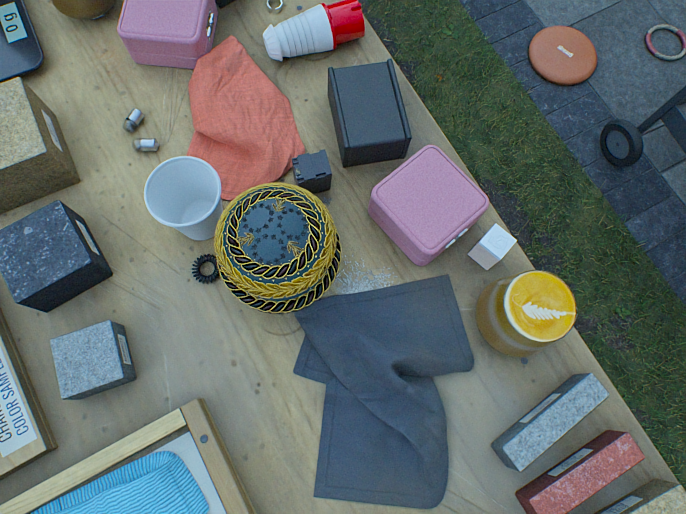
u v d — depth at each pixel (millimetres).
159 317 567
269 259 453
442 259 597
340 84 601
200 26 615
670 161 1605
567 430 508
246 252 455
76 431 530
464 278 591
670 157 1609
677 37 1747
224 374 552
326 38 637
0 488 513
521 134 1611
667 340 1437
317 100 653
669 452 1351
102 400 540
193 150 614
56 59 658
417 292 583
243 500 487
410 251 574
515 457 499
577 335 577
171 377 549
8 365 524
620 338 1436
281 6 685
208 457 496
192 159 526
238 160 622
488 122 1619
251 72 647
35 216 533
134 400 541
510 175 1569
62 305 567
